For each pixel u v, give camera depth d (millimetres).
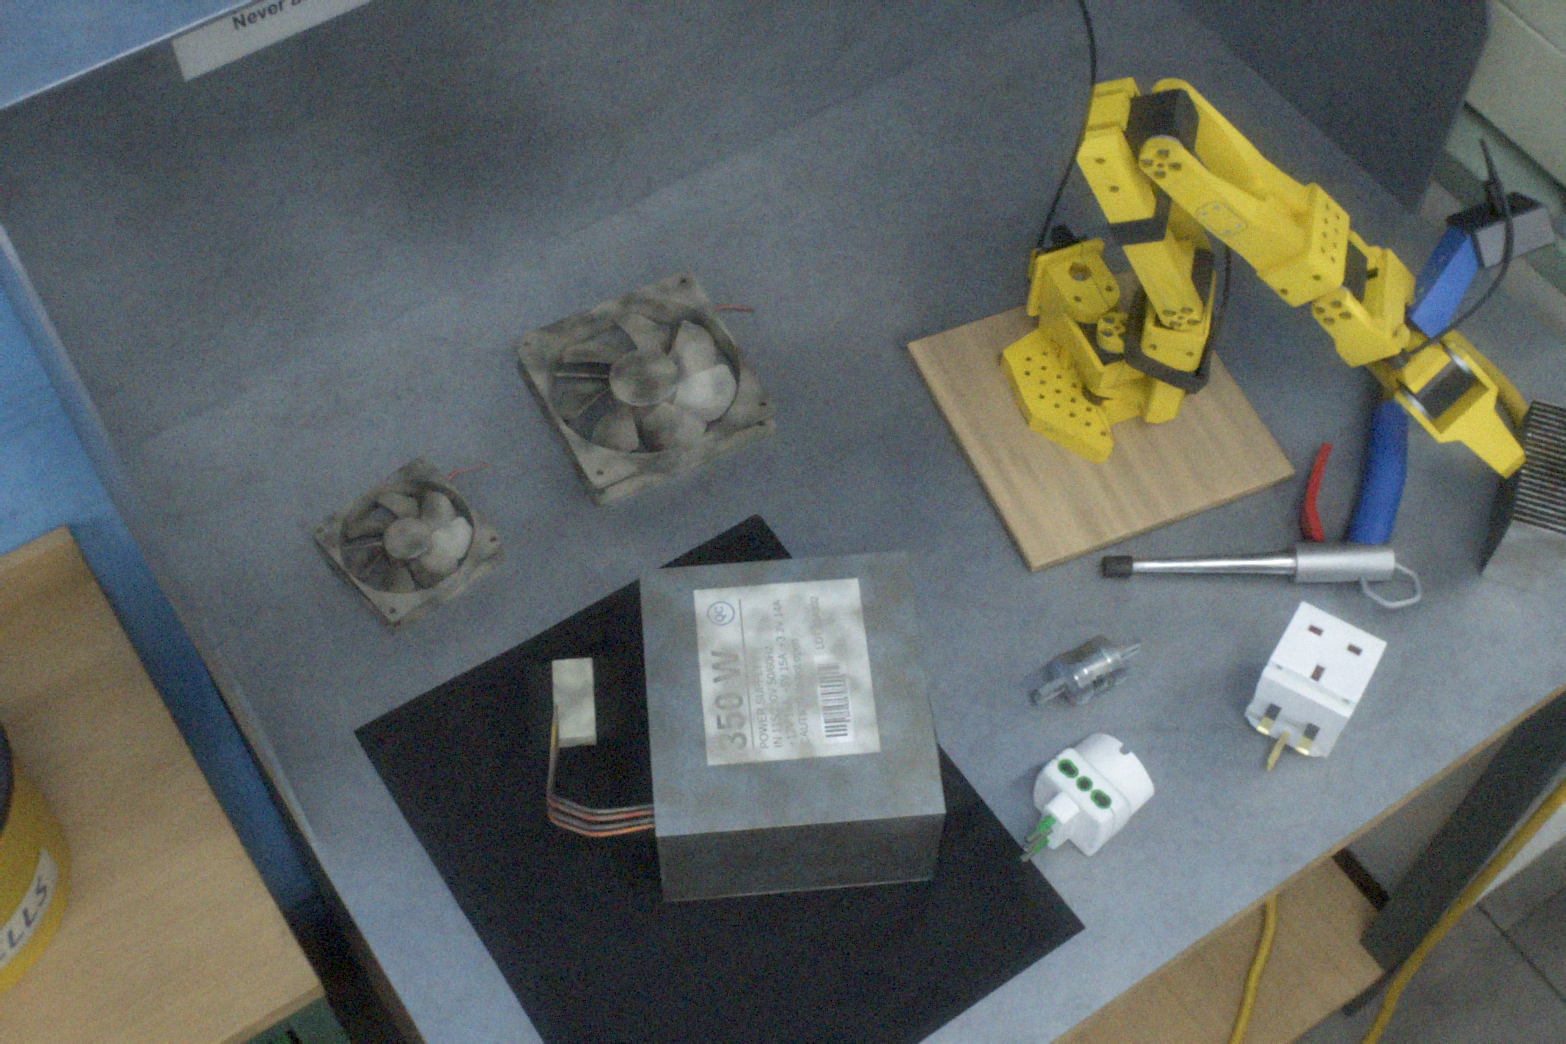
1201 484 1145
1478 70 1243
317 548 1123
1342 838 1034
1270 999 1722
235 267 1104
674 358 1181
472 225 1197
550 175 1205
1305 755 1061
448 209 1173
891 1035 974
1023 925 1006
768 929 1003
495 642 1095
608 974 990
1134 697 1079
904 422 1180
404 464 1160
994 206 1274
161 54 965
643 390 1162
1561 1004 1853
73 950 1097
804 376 1198
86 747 1166
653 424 1163
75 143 974
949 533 1137
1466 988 1862
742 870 984
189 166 1029
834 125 1312
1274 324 1223
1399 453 1143
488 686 1079
